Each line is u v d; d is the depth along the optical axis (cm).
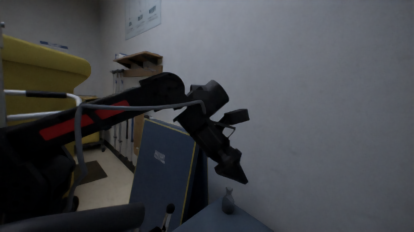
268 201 77.9
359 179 55.6
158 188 92.3
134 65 188.5
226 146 33.2
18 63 90.7
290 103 69.0
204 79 106.2
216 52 97.8
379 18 51.5
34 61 96.3
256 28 79.0
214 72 99.5
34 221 15.1
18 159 22.6
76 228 16.5
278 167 73.7
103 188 168.6
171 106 26.3
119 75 208.1
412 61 47.4
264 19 76.2
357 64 54.9
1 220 58.3
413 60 47.3
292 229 71.0
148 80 26.4
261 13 77.2
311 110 63.9
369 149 53.7
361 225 56.0
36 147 23.7
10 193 22.3
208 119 30.8
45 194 24.2
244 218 69.2
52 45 242.4
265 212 79.3
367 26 53.3
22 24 221.4
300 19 65.9
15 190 22.4
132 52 190.4
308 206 66.3
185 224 63.6
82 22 262.6
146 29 161.9
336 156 59.3
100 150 266.8
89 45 271.7
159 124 100.0
